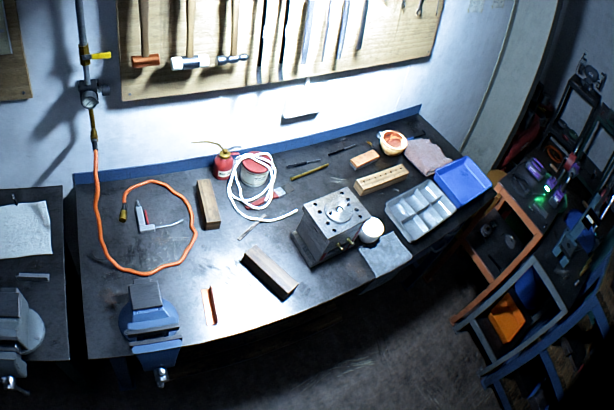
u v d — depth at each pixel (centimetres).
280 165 135.9
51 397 108.4
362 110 142.9
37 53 106.2
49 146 122.6
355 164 127.4
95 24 105.0
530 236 90.6
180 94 115.9
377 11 114.5
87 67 105.1
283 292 83.2
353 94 136.9
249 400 103.5
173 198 125.1
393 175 116.1
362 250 93.4
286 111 129.0
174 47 107.7
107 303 88.0
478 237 110.8
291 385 106.2
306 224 98.6
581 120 145.7
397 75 137.9
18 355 65.9
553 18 104.0
